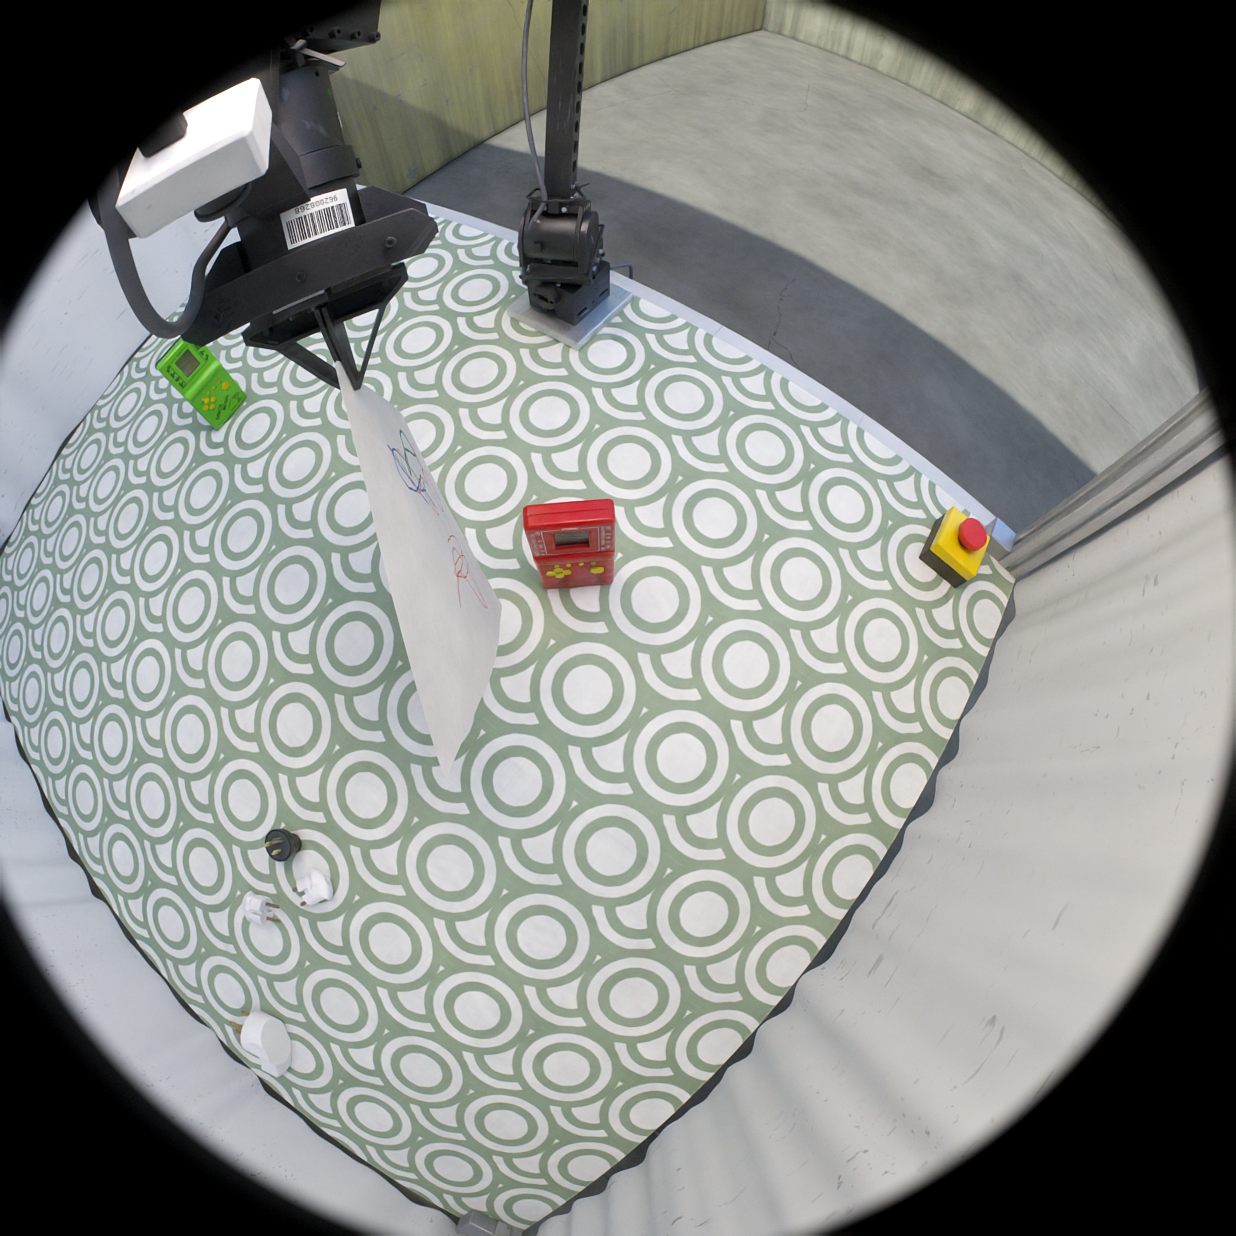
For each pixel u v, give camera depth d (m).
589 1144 0.493
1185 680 0.254
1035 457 1.526
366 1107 0.502
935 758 0.609
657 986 0.554
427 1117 0.502
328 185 0.170
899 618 0.654
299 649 0.658
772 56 2.402
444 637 0.330
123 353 0.802
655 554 0.679
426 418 0.736
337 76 1.177
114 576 0.694
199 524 0.709
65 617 0.679
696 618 0.659
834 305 1.675
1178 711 0.257
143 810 0.603
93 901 0.543
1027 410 1.577
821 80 2.299
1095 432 1.565
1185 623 0.285
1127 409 1.608
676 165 1.905
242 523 0.706
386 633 0.661
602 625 0.659
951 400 1.577
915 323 1.664
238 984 0.544
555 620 0.662
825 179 1.905
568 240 0.588
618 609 0.663
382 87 1.361
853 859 0.583
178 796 0.610
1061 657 0.478
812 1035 0.454
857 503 0.693
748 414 0.728
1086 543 0.514
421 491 0.361
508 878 0.590
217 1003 0.534
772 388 0.739
